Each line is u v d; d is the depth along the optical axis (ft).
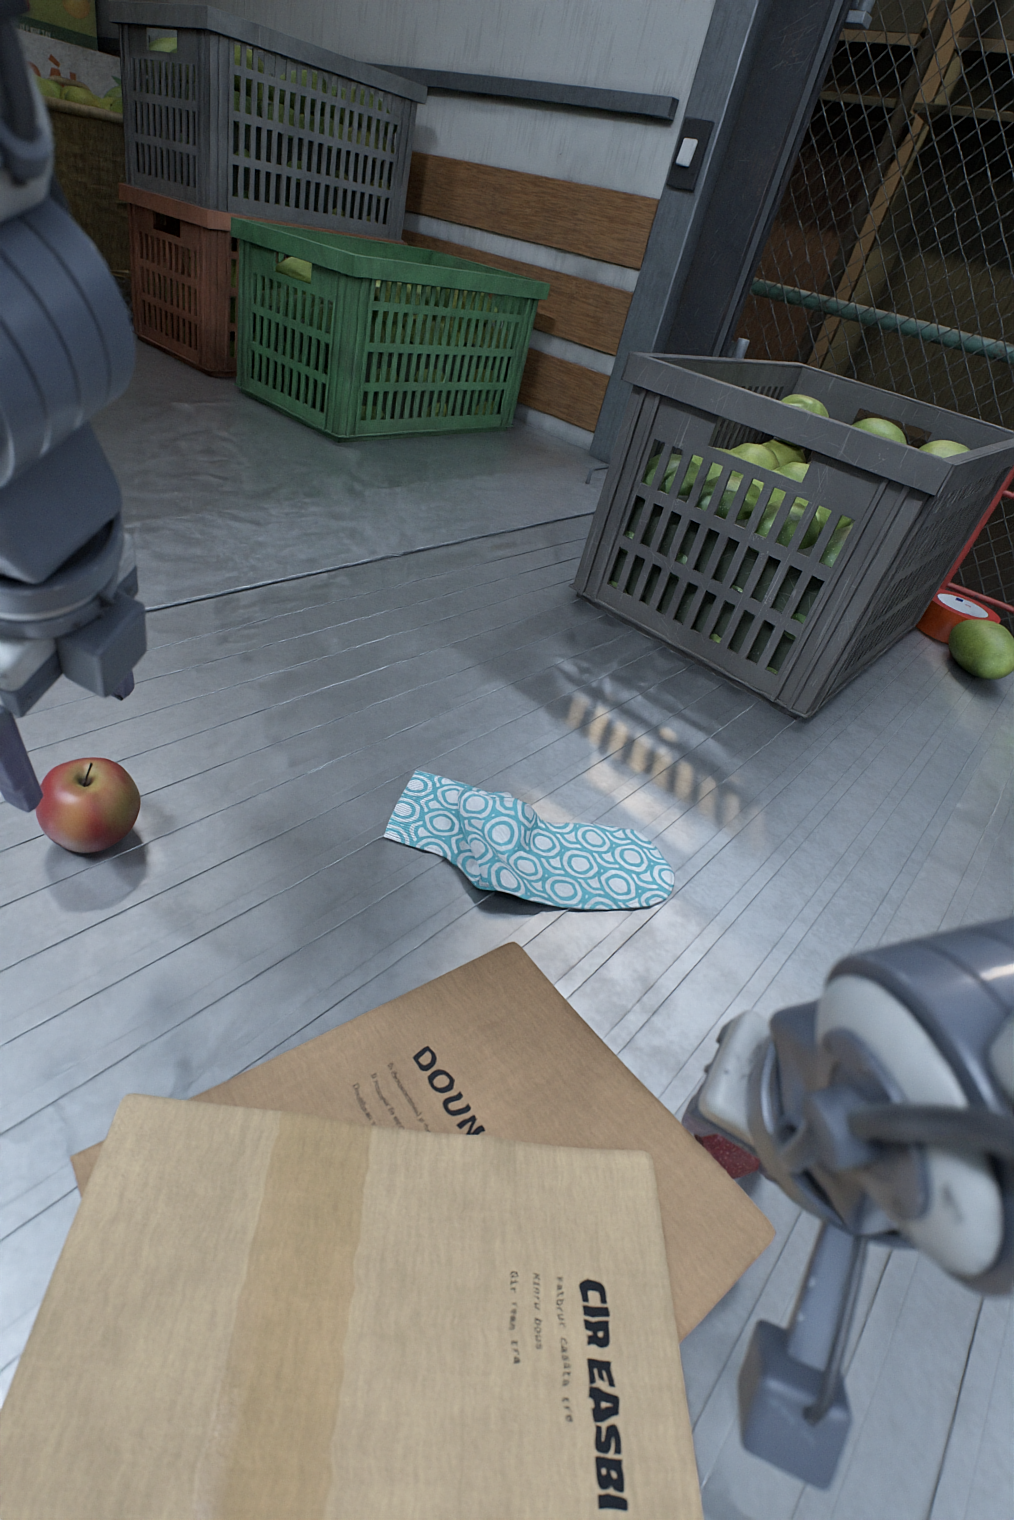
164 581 2.600
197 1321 0.975
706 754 2.417
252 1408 0.910
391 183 5.251
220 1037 1.333
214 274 4.703
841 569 2.412
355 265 3.774
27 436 0.626
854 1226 0.630
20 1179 1.091
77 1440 0.868
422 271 4.089
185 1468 0.860
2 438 0.612
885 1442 1.035
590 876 1.839
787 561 2.542
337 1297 1.029
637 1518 0.909
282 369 4.576
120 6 4.389
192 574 2.681
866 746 2.674
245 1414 0.904
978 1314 1.196
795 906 1.914
